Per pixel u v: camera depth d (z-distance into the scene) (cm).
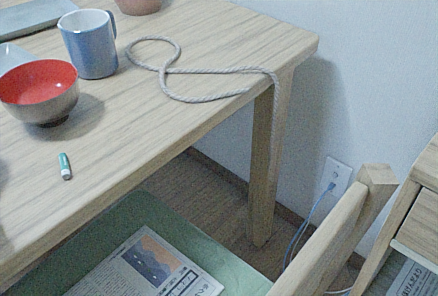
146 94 62.5
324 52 83.5
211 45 73.4
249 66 65.2
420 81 72.5
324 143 98.1
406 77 74.0
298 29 77.4
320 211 114.2
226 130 124.8
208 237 74.2
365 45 76.2
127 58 70.4
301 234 113.6
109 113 59.2
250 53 71.1
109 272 68.1
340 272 115.0
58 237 46.1
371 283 70.6
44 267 69.9
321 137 97.7
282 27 78.1
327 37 81.0
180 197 135.9
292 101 97.9
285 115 87.3
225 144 129.6
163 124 57.2
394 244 51.6
